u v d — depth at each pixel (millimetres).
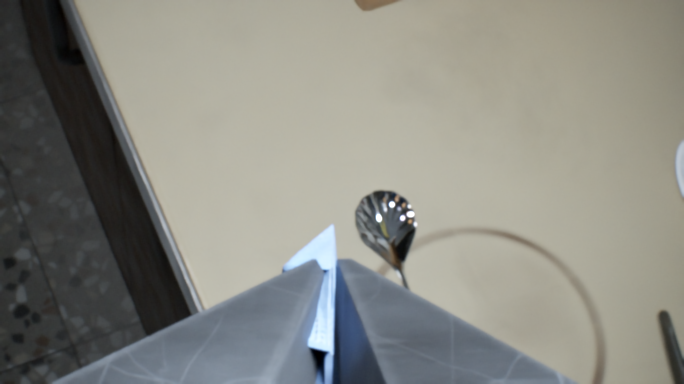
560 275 577
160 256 991
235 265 567
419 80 608
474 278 573
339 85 603
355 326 126
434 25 619
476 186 590
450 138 598
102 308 1464
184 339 113
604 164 599
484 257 577
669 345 564
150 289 1154
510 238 581
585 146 602
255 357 110
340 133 594
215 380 104
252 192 580
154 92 595
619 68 619
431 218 582
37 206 1503
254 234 573
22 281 1469
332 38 612
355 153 591
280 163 586
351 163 589
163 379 103
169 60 601
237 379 104
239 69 602
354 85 604
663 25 629
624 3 632
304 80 603
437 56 613
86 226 1499
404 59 611
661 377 563
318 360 144
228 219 574
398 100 603
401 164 591
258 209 577
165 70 599
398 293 129
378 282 133
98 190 1296
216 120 592
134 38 604
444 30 619
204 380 104
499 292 572
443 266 574
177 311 1014
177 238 570
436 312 123
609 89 614
